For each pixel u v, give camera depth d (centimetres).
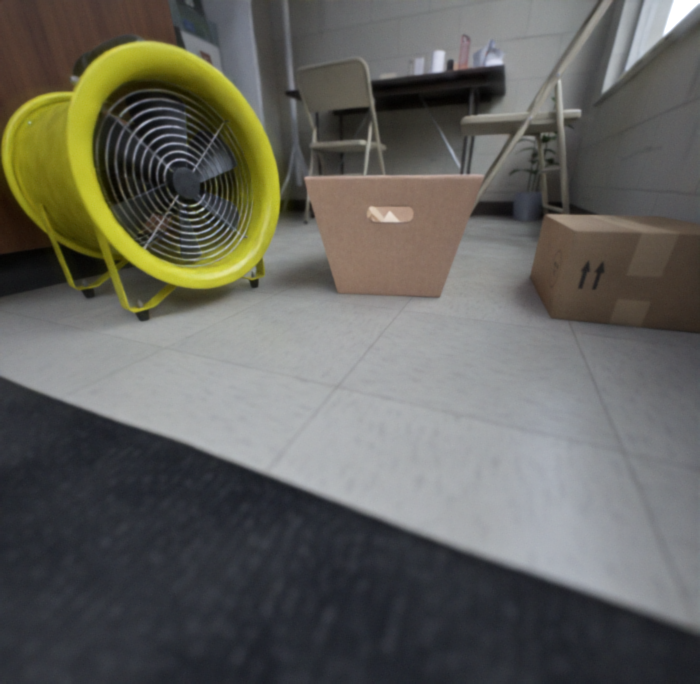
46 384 43.5
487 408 38.0
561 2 190.7
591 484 28.3
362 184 62.6
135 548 23.2
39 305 72.2
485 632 18.7
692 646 18.0
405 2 217.0
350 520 24.9
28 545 23.4
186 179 61.6
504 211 244.8
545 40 199.7
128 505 26.3
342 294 77.2
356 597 20.3
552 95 208.7
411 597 20.3
